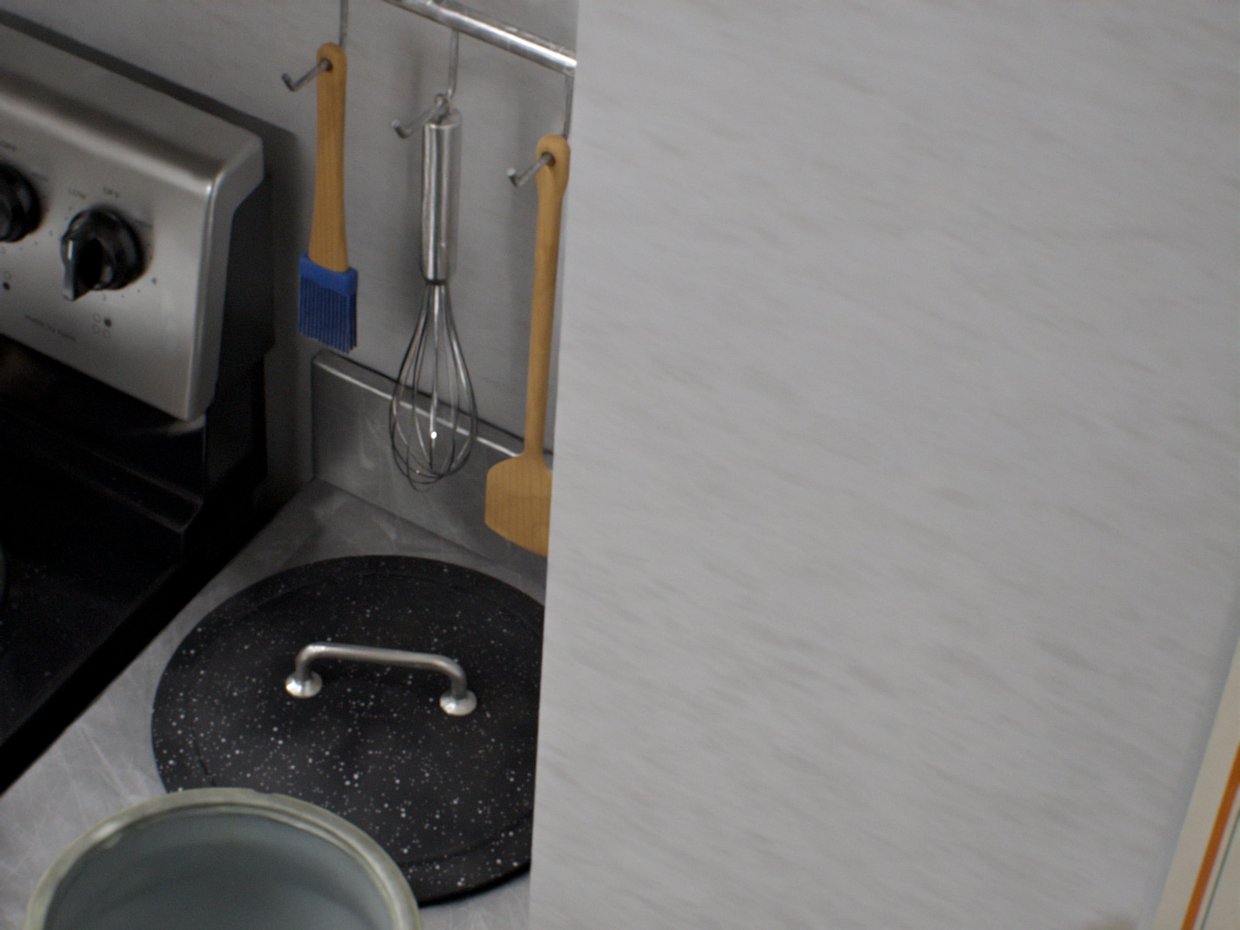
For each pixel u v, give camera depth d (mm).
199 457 1952
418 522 2006
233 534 2096
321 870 1657
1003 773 847
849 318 778
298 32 1823
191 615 1947
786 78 742
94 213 1867
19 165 1894
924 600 823
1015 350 755
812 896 924
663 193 786
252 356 1948
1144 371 737
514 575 1984
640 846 954
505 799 1832
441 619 1916
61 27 1932
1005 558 798
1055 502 778
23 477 2017
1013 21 697
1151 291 722
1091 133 704
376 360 1962
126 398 1959
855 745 873
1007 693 828
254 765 1834
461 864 1805
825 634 852
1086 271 728
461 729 1851
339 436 1997
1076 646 804
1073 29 689
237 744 1846
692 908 959
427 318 1799
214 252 1854
